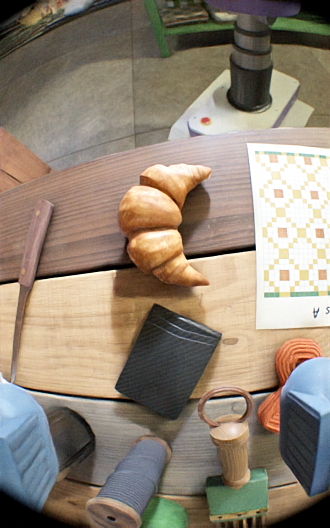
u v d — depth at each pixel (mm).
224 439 165
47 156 1335
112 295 275
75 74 1473
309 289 235
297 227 248
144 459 186
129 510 111
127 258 280
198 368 232
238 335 243
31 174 871
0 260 319
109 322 271
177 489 216
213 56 1259
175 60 1304
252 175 268
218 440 168
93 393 259
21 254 312
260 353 235
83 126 1322
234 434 166
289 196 255
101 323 272
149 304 266
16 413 68
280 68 1155
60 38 1721
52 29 1845
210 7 1066
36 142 1388
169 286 265
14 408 69
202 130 892
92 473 238
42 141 1375
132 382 241
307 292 235
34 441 67
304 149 261
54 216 310
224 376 237
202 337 238
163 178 237
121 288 275
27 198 328
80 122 1335
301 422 65
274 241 251
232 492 182
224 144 282
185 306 258
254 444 214
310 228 245
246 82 727
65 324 281
